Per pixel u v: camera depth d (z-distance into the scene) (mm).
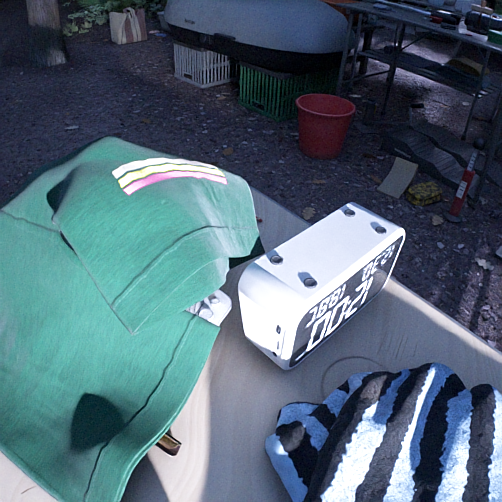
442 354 319
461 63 2298
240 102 2469
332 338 331
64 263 249
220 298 359
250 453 256
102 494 210
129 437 227
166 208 230
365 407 240
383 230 313
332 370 307
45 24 2980
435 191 1728
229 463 250
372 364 312
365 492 204
